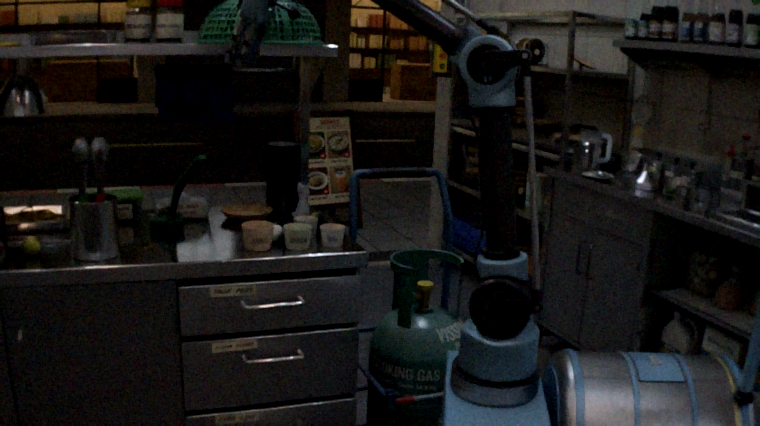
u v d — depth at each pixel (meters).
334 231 1.750
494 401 1.476
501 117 1.424
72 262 1.538
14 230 1.701
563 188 3.050
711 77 2.743
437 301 3.895
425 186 7.101
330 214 5.690
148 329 1.605
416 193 6.750
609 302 2.773
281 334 1.730
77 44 1.701
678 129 3.036
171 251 1.666
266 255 1.674
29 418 1.544
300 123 2.135
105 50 1.677
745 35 2.426
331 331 1.772
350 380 1.823
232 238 1.803
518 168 3.941
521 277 1.473
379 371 2.063
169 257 1.619
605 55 3.494
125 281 1.550
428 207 6.179
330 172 5.232
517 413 1.455
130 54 1.702
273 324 1.713
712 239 2.678
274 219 2.015
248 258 1.644
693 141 2.950
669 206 2.387
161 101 1.972
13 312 1.482
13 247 1.618
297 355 1.754
